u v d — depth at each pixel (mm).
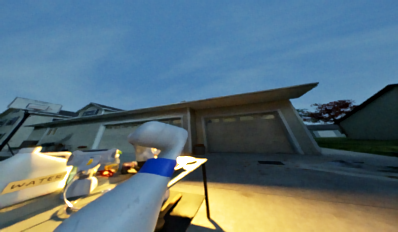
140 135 185
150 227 105
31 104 3979
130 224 95
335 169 1744
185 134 230
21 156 388
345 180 1321
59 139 6723
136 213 103
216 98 3692
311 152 3076
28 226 255
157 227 518
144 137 187
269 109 3970
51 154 462
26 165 379
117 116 5845
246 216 772
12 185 347
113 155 516
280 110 3814
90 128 6164
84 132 6177
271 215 774
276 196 1016
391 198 933
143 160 459
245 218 753
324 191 1080
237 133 4169
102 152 505
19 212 307
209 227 686
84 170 407
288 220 724
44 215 292
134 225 96
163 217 610
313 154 3043
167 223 566
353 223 685
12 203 340
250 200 964
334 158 2539
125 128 5523
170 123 4721
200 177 1565
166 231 517
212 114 4654
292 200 946
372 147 4281
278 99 3910
